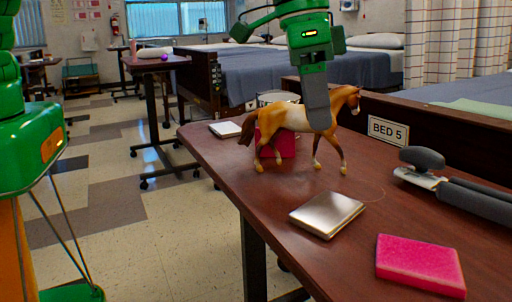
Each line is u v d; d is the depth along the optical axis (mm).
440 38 1734
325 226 399
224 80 1920
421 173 501
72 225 1692
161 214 1755
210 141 760
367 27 3611
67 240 1568
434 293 304
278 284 1229
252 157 654
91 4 5600
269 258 1373
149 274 1319
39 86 2900
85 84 5771
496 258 342
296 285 1219
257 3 5908
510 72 1640
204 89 2018
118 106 4419
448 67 1734
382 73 2393
